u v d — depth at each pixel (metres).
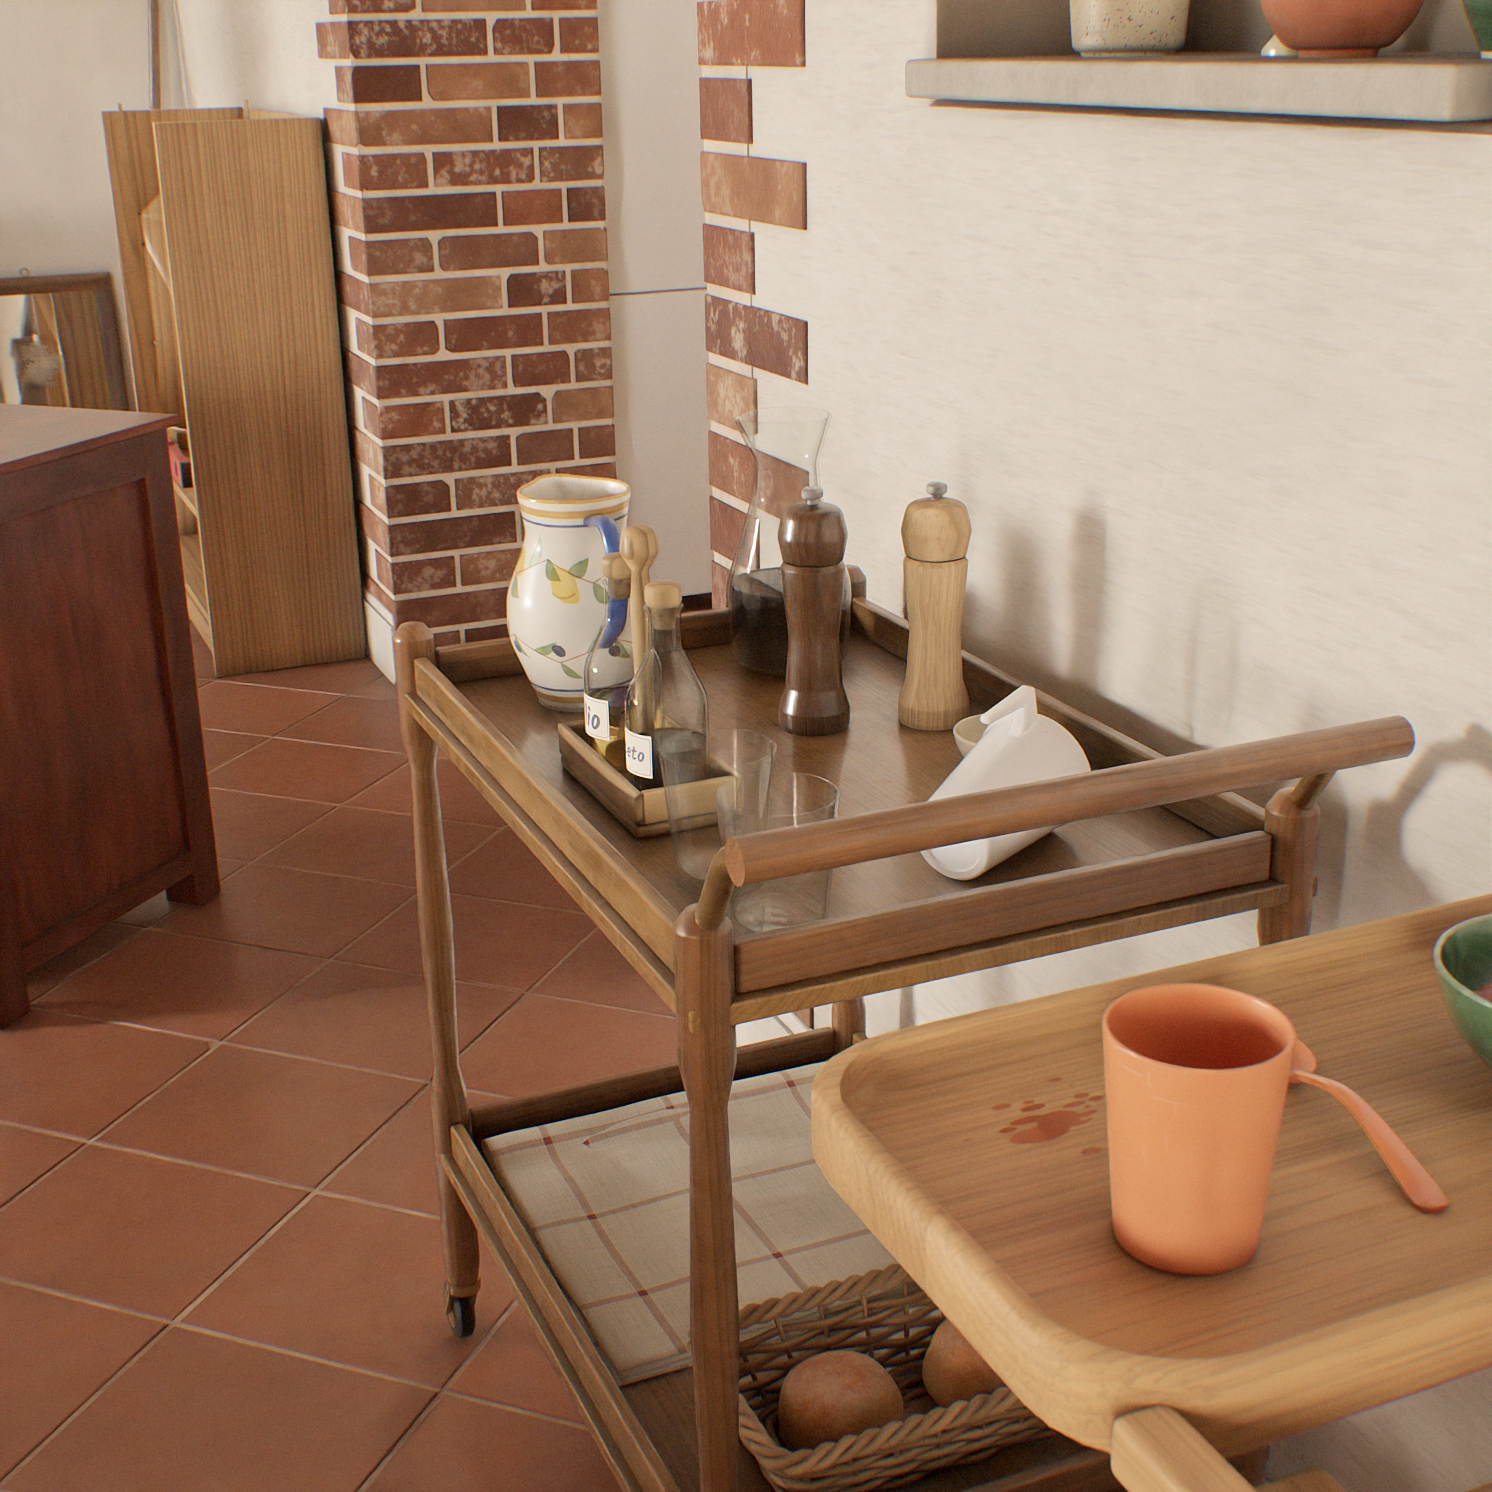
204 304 3.686
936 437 1.733
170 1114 2.321
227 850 3.075
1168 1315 0.679
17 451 2.476
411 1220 2.104
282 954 2.721
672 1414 1.462
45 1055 2.462
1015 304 1.581
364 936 2.770
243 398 3.766
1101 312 1.472
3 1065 2.439
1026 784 1.080
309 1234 2.083
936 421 1.729
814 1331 1.479
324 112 3.692
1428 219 1.152
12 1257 2.053
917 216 1.705
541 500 1.547
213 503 3.803
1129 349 1.447
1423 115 1.110
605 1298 1.585
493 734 1.464
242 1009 2.569
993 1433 1.396
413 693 1.661
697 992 1.109
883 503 1.846
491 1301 1.965
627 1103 1.880
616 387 4.068
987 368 1.636
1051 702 1.509
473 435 3.748
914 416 1.764
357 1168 2.203
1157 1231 0.697
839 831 1.029
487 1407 1.814
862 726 1.562
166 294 4.396
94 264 5.219
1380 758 1.162
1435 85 1.098
